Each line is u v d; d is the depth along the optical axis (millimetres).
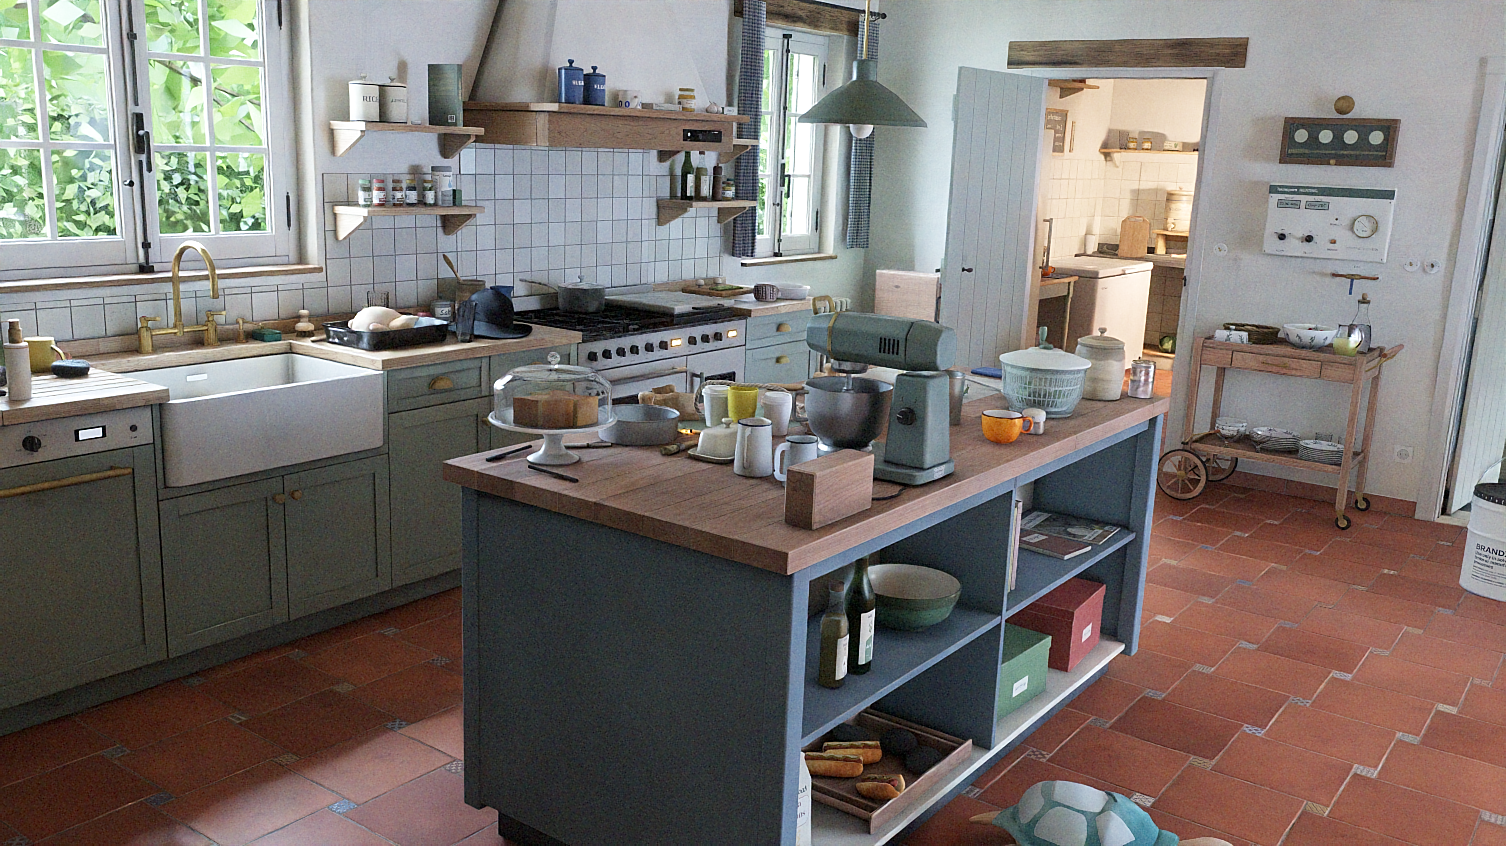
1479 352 6039
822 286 7419
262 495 3898
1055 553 3738
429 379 4361
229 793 3201
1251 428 6532
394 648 4125
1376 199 5987
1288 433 6304
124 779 3251
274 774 3302
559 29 4948
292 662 3989
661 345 5298
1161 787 3417
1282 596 4956
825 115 3164
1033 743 3638
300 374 4400
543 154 5458
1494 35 5658
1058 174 9870
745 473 2824
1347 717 3900
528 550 2779
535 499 2697
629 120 5143
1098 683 4069
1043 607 3857
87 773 3274
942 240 7407
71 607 3485
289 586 4029
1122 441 4041
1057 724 3765
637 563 2590
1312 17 6076
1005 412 3301
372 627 4291
